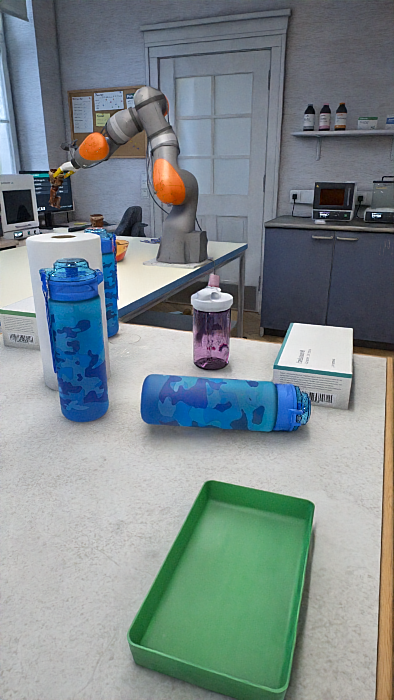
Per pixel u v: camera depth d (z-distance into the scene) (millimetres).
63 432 679
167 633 381
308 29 3337
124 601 412
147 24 3728
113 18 3809
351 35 3254
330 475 585
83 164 2447
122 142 2344
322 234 3173
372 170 3496
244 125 3739
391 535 490
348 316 3298
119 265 2323
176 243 2276
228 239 4099
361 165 3512
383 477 585
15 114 4110
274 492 554
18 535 486
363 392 804
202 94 3776
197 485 566
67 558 458
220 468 598
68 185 4121
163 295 1942
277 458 619
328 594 419
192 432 680
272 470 594
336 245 3164
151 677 350
